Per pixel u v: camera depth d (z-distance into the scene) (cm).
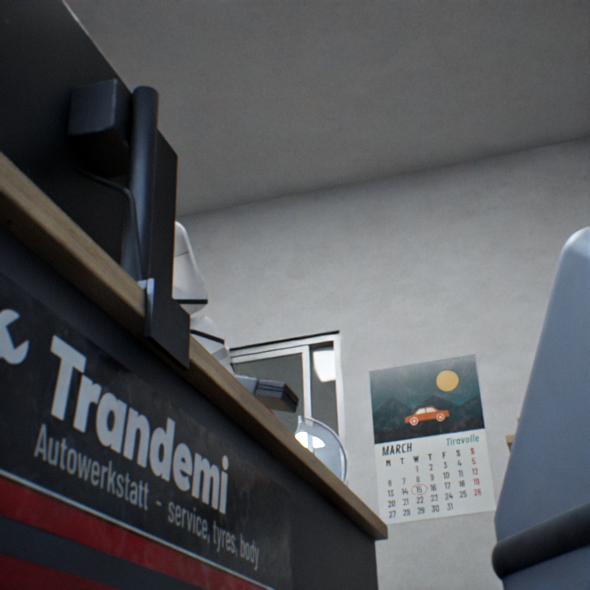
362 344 349.1
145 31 298.1
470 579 300.2
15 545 72.2
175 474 104.0
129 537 90.7
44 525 76.5
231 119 341.5
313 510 158.7
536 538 69.6
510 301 343.5
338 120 346.9
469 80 332.2
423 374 337.4
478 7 300.0
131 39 300.9
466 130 358.9
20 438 75.2
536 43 317.6
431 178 377.6
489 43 315.7
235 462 124.0
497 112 350.3
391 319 351.3
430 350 341.5
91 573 82.7
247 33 302.3
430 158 373.9
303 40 307.2
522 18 306.2
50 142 106.5
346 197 382.8
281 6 292.8
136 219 103.7
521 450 74.4
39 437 77.9
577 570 65.6
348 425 334.9
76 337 87.0
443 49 316.5
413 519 313.3
